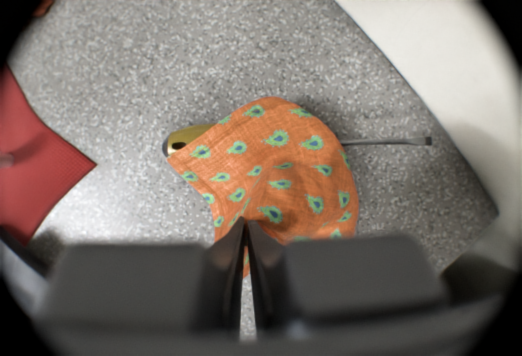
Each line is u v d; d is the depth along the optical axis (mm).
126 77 216
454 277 425
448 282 474
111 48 217
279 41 212
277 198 141
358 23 212
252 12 213
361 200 210
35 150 217
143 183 216
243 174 193
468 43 134
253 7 212
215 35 214
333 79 211
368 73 210
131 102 216
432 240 208
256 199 140
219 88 214
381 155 209
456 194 207
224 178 194
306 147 175
